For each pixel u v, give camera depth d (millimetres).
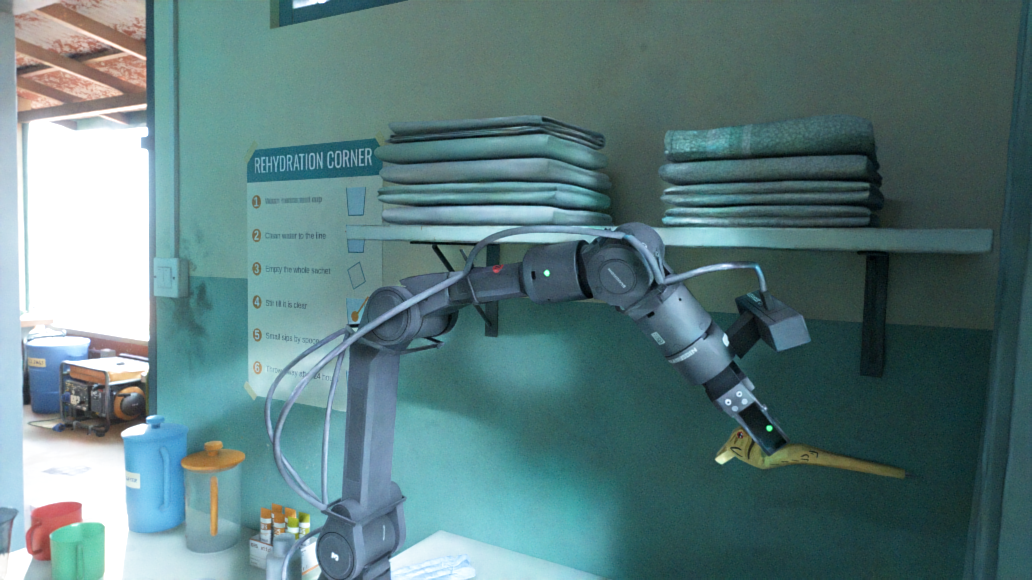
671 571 945
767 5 852
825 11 819
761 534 882
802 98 836
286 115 1299
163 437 1345
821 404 839
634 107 946
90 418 4729
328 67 1239
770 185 658
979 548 597
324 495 749
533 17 1021
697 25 897
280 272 1323
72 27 3939
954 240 562
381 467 776
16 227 2209
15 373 2228
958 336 764
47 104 6092
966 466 765
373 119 1189
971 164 751
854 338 817
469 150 826
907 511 796
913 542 794
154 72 1507
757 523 884
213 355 1441
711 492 913
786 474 863
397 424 1189
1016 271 583
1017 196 581
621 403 973
